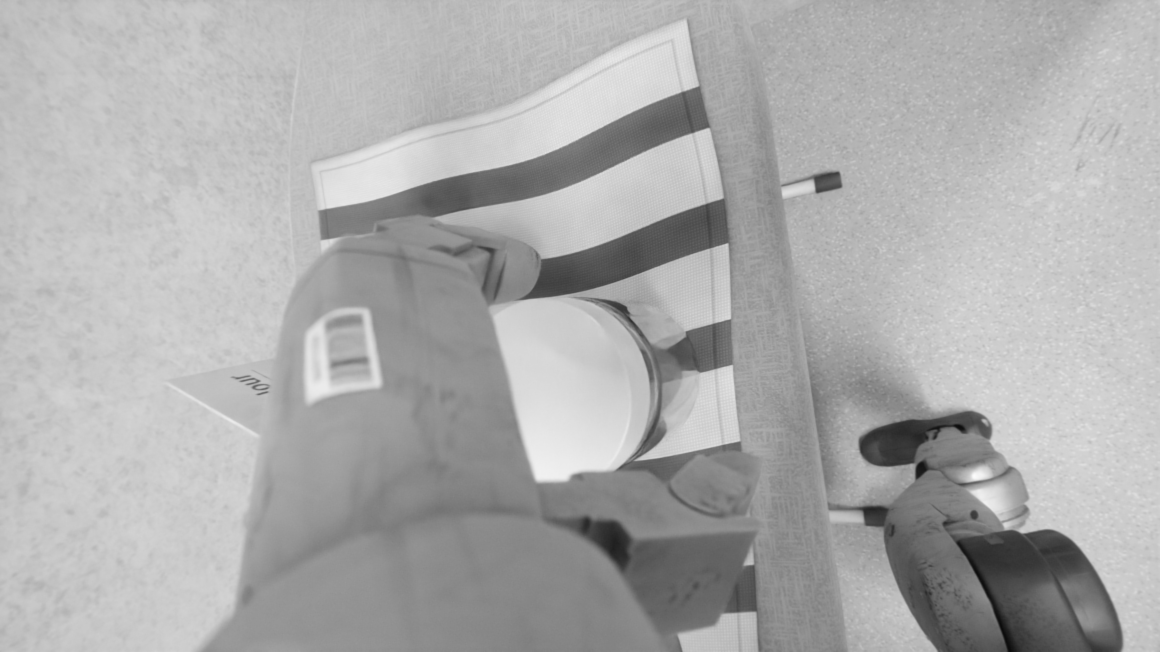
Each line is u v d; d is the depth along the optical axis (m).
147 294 0.447
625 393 0.220
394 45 0.404
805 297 1.113
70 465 0.390
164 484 0.439
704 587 0.120
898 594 1.052
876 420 1.062
